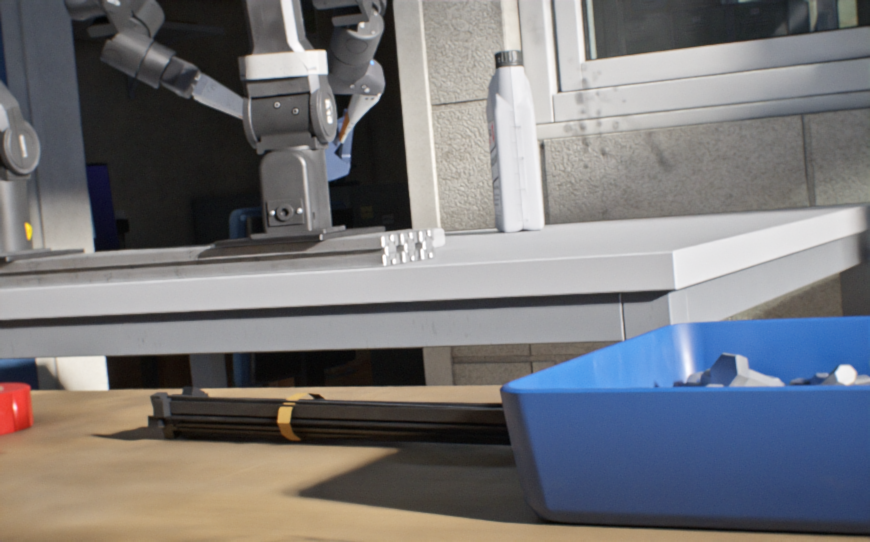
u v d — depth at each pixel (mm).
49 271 1583
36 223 3048
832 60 2291
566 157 2430
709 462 377
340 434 566
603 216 2410
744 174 2293
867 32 2261
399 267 1367
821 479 364
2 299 1594
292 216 1432
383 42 5886
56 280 1573
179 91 1886
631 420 385
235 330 1470
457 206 2535
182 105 4875
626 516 392
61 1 3145
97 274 1546
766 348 524
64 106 3138
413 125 2551
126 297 1516
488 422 520
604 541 383
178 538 428
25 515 481
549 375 435
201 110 4965
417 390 707
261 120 1459
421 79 2535
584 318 1297
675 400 378
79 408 746
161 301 1496
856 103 2260
